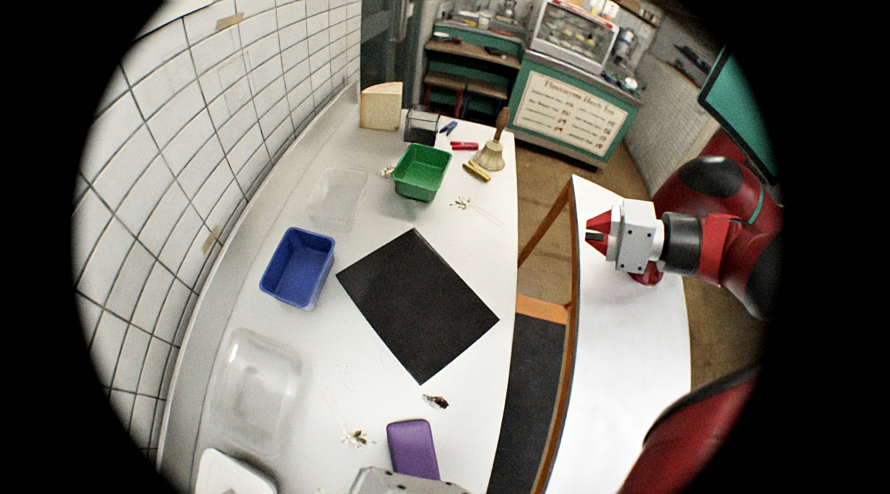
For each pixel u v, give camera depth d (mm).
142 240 196
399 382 376
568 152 2047
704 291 1598
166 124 193
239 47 261
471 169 631
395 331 411
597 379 381
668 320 455
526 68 1556
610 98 1517
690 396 79
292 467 267
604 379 381
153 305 220
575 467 287
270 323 394
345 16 517
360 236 509
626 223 262
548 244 1643
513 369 969
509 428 831
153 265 220
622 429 321
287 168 503
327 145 645
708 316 1447
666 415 86
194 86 214
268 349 369
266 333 383
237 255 393
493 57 1554
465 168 642
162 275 239
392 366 389
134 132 146
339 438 312
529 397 906
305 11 363
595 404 354
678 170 348
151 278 217
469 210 573
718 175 239
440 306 442
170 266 255
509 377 950
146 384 182
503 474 717
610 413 342
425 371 381
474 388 381
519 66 1535
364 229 518
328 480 267
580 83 1516
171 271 258
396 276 462
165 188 225
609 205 633
